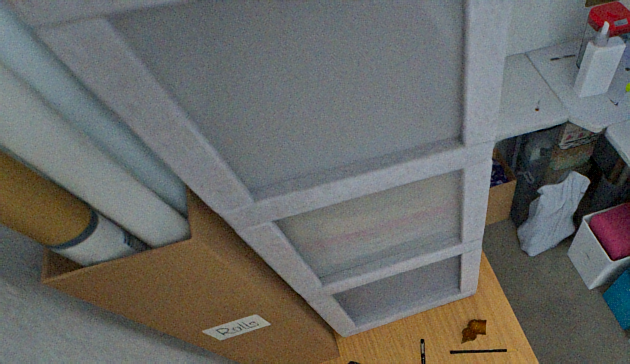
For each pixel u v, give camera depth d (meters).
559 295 1.823
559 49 1.433
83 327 0.354
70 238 0.297
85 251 0.312
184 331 0.445
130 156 0.324
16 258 0.314
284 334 0.549
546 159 1.777
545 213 1.603
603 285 1.849
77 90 0.273
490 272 0.805
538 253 1.879
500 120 1.266
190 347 0.508
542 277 1.864
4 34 0.231
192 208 0.339
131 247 0.344
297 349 0.616
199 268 0.356
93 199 0.277
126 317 0.383
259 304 0.451
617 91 1.334
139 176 0.342
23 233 0.280
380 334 0.743
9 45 0.236
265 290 0.448
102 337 0.371
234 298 0.421
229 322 0.463
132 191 0.291
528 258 1.910
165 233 0.331
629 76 1.370
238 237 0.424
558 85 1.345
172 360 0.462
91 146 0.259
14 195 0.256
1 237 0.308
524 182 2.097
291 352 0.618
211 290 0.393
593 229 1.648
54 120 0.234
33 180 0.266
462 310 0.767
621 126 1.260
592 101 1.311
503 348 0.734
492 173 1.778
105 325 0.380
